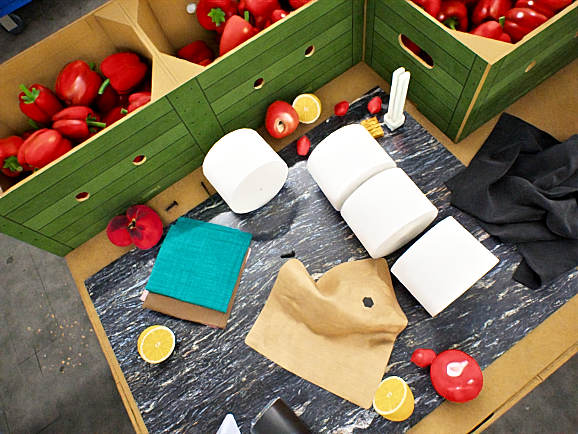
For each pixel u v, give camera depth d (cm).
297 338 67.1
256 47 68.6
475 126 76.5
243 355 67.5
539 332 62.5
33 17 210.7
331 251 72.6
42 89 76.6
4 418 127.9
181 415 65.1
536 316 63.2
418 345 64.1
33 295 144.2
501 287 65.8
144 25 76.9
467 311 65.0
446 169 75.7
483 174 72.2
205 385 66.4
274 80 77.7
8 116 81.9
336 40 79.4
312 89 87.1
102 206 76.2
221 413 64.3
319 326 64.3
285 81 79.8
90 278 77.5
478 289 66.2
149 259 77.3
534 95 79.7
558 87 79.6
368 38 82.1
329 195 68.2
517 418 107.6
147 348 65.5
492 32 66.0
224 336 69.2
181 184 83.6
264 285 71.8
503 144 76.2
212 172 70.7
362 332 65.0
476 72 61.4
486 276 66.8
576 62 81.4
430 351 61.5
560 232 64.8
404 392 56.9
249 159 67.7
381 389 60.4
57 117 74.2
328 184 67.2
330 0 70.3
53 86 82.7
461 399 55.4
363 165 63.9
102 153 66.4
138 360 69.7
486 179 70.5
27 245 153.2
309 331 67.3
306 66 80.1
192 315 70.3
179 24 88.8
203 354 68.5
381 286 65.0
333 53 82.0
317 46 77.5
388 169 63.8
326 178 67.3
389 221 60.0
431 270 56.7
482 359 61.9
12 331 139.7
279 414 57.6
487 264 55.4
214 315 70.2
